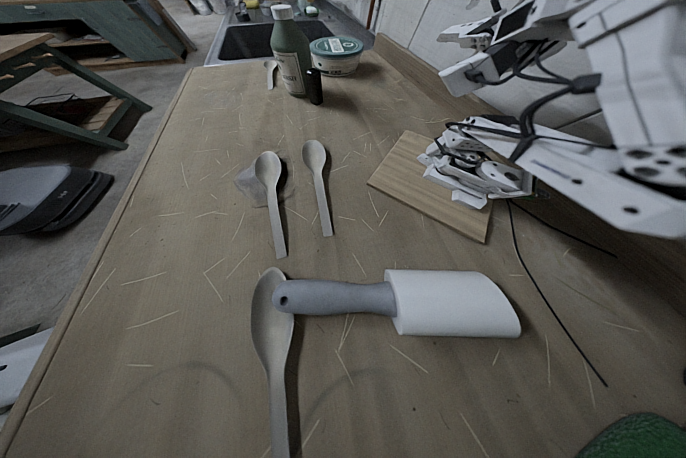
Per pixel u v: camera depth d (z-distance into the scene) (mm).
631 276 192
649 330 165
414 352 157
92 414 137
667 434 120
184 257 206
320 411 137
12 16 1549
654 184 74
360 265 200
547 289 185
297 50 299
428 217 235
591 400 140
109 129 1261
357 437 130
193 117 374
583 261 202
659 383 145
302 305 155
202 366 152
